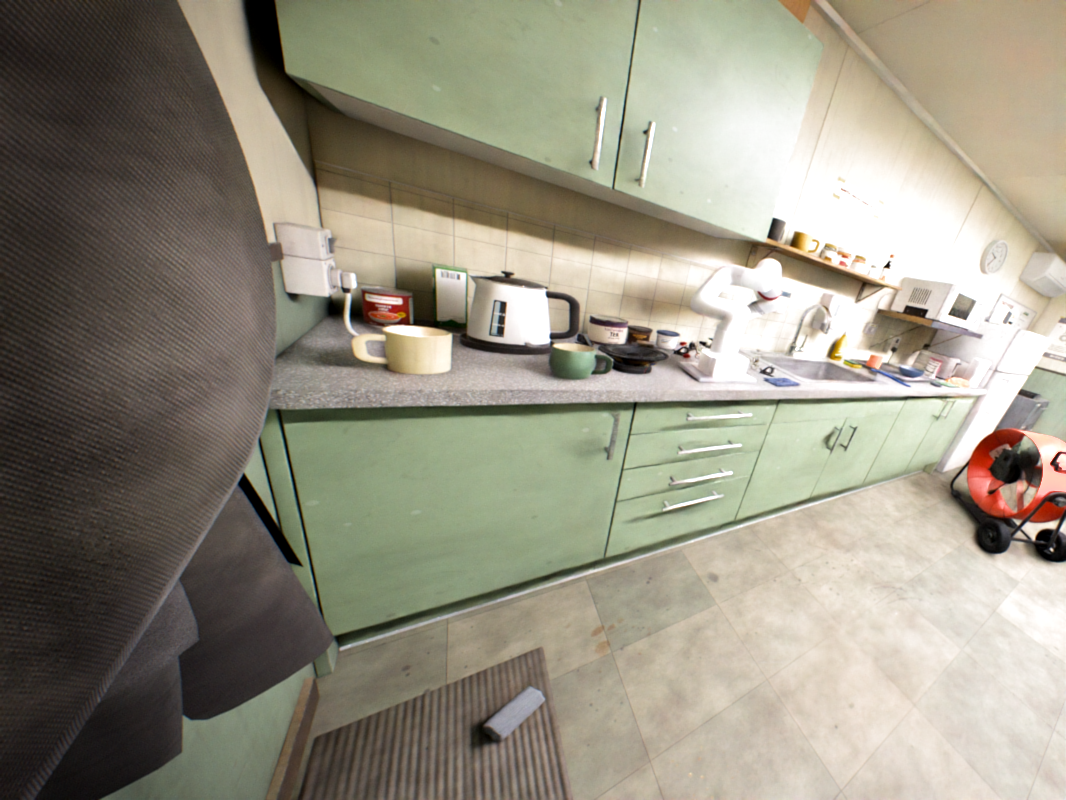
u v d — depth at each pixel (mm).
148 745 193
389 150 806
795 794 770
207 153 110
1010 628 1371
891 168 1682
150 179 100
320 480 610
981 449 2366
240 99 502
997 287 2955
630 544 1133
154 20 99
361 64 571
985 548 1824
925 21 1139
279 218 612
